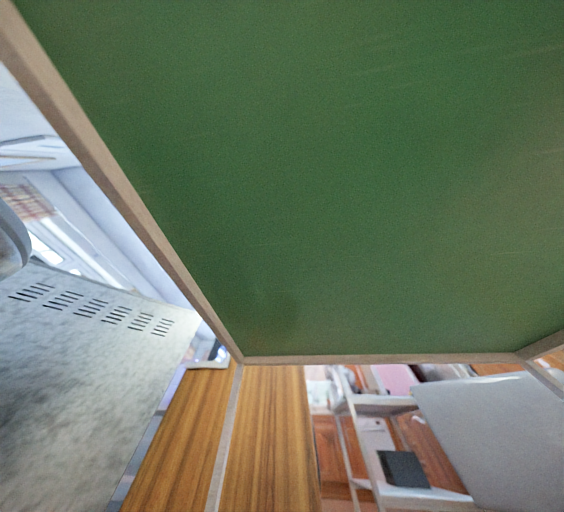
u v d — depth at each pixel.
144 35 0.158
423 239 0.294
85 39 0.160
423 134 0.198
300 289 0.398
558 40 0.151
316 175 0.232
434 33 0.151
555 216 0.258
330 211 0.266
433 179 0.230
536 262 0.319
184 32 0.156
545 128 0.191
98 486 0.416
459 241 0.294
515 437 0.658
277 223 0.284
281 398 0.867
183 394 0.933
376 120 0.192
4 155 0.985
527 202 0.246
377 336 0.542
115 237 2.314
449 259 0.322
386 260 0.329
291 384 0.918
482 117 0.187
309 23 0.150
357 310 0.447
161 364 0.661
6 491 0.358
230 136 0.207
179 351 0.728
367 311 0.449
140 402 0.557
